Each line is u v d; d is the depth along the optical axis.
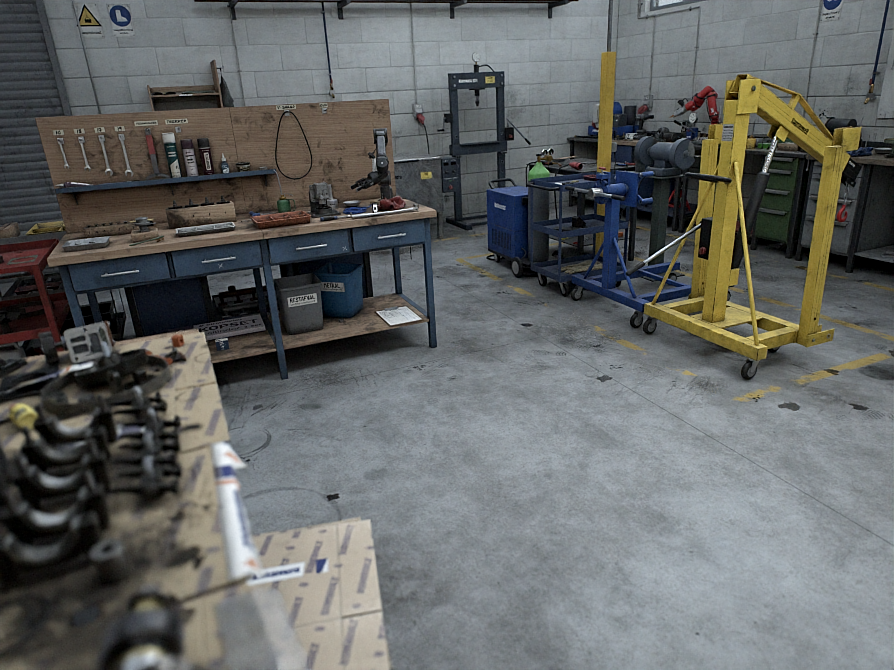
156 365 1.623
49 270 6.177
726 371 3.442
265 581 1.502
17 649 0.783
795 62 5.835
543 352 3.815
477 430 2.976
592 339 3.972
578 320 4.307
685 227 6.874
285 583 1.493
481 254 6.188
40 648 0.783
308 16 6.453
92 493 0.970
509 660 1.767
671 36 7.142
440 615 1.931
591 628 1.857
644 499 2.420
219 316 4.245
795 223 5.382
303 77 6.620
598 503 2.411
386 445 2.889
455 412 3.154
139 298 3.843
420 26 6.937
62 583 0.889
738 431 2.851
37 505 1.058
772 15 5.956
